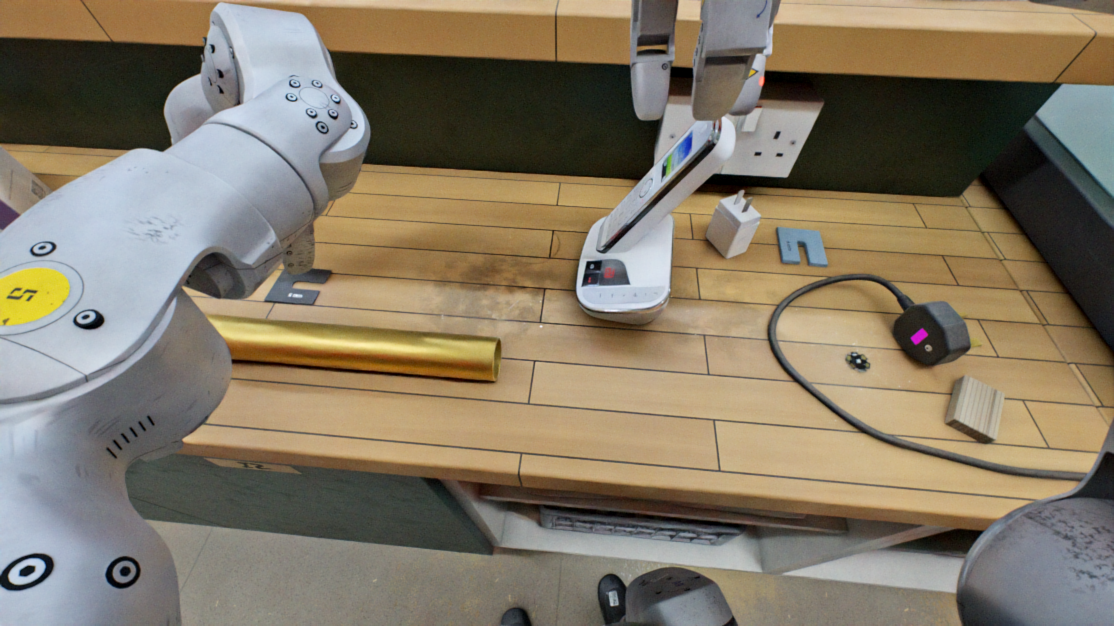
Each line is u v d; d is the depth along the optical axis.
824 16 0.361
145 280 0.149
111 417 0.143
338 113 0.226
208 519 0.918
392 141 0.542
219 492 0.660
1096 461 0.135
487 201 0.529
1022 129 0.498
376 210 0.520
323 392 0.384
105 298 0.141
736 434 0.362
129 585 0.117
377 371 0.396
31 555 0.107
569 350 0.408
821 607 1.043
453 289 0.450
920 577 0.942
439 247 0.485
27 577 0.104
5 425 0.125
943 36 0.354
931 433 0.363
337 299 0.443
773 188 0.543
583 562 1.097
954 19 0.357
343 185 0.249
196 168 0.174
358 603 1.048
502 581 1.074
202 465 0.528
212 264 0.180
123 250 0.150
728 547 0.975
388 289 0.450
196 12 0.391
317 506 0.680
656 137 0.501
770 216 0.513
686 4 0.375
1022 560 0.132
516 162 0.551
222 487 0.626
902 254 0.479
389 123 0.523
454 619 1.030
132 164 0.169
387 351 0.368
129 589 0.117
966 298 0.444
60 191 0.160
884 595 1.057
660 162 0.395
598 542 0.981
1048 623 0.120
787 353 0.407
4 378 0.126
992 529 0.146
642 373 0.395
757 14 0.190
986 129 0.465
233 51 0.217
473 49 0.395
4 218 0.449
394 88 0.487
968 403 0.365
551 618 1.031
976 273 0.463
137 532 0.129
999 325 0.425
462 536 0.791
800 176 0.530
